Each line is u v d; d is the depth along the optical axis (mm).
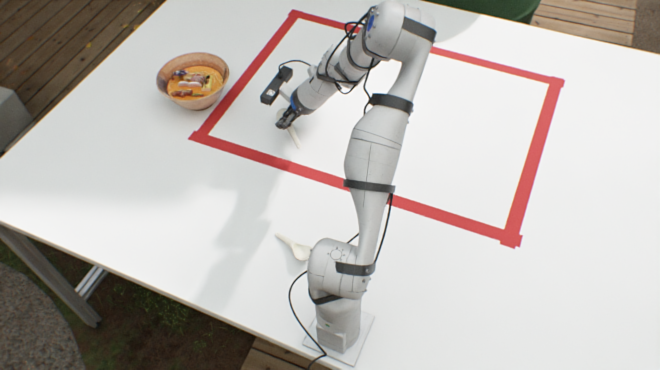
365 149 890
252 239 1326
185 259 1297
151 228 1352
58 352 2042
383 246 1306
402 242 1311
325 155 1483
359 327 1124
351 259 901
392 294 1229
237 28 1830
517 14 2083
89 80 1688
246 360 2007
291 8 1891
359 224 912
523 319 1187
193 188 1425
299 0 1918
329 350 1145
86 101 1632
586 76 1647
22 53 3109
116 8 3352
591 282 1237
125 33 3203
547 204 1369
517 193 1391
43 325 2108
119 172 1463
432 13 1855
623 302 1206
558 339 1159
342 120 1561
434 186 1411
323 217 1360
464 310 1203
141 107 1612
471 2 2000
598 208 1358
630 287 1228
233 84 1664
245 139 1525
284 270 1273
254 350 2028
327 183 1424
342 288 901
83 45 3142
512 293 1225
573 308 1200
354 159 899
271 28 1826
